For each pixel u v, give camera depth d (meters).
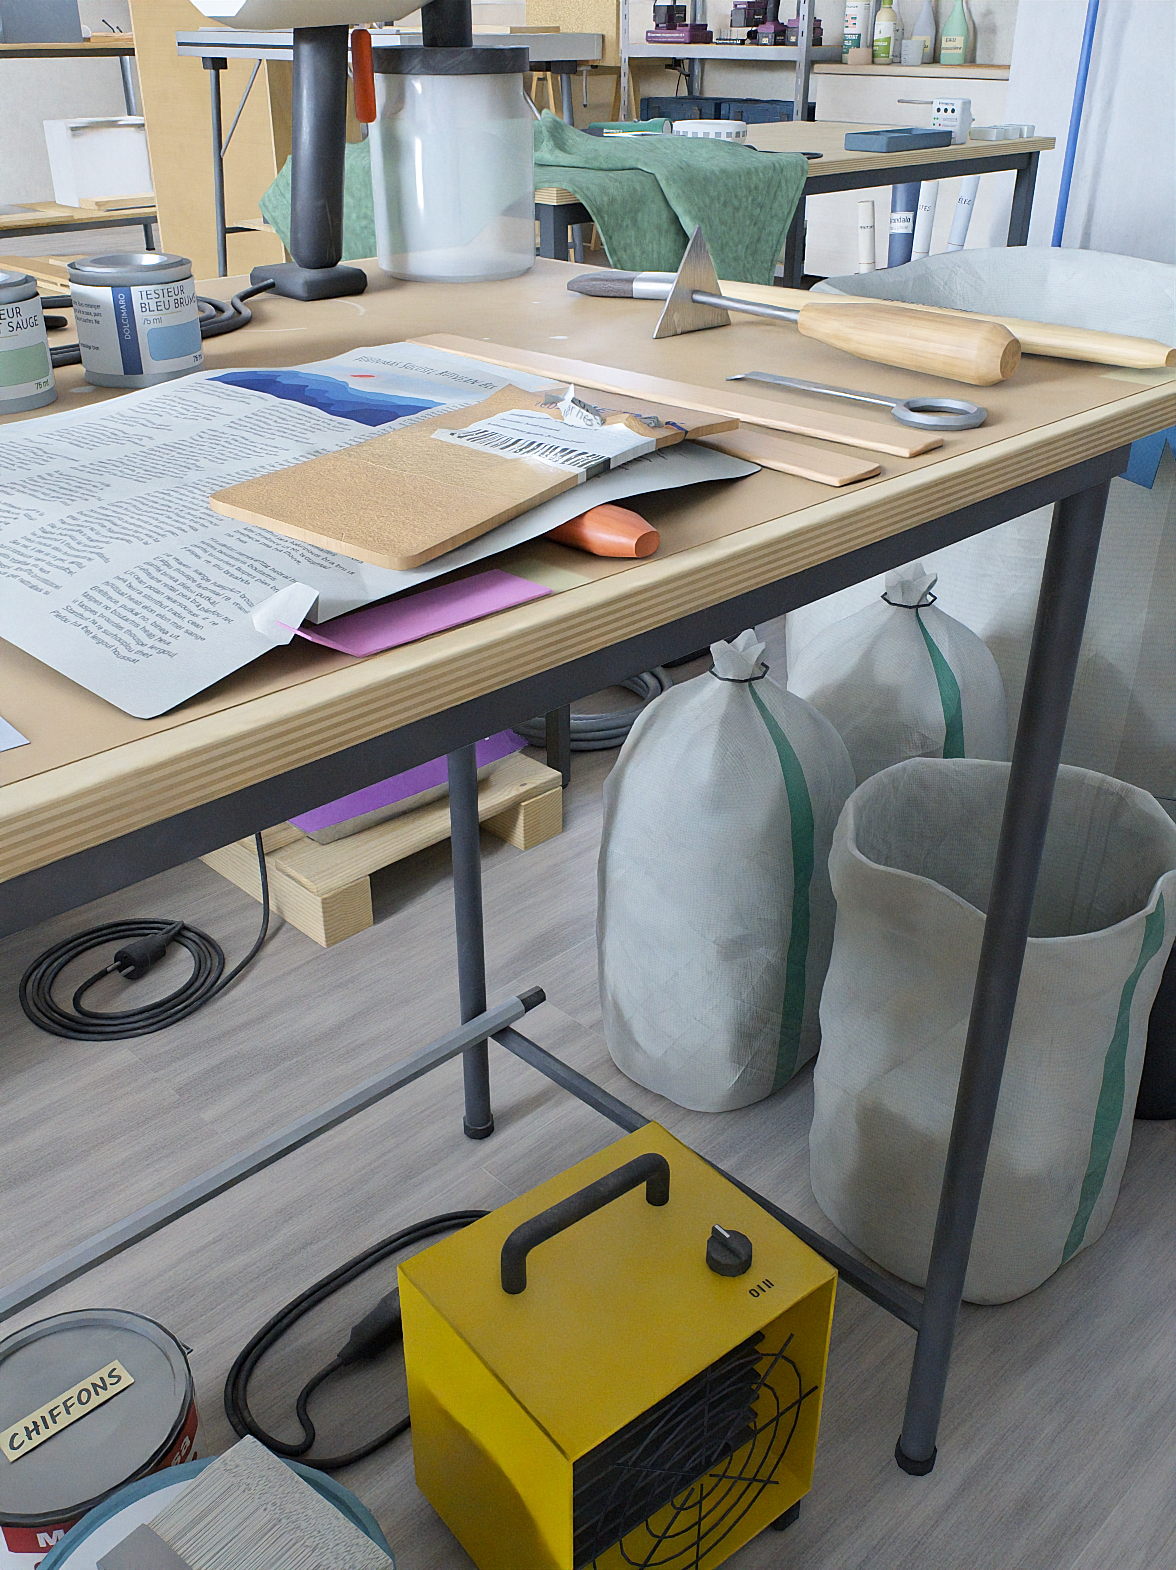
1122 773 1.636
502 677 0.400
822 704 1.429
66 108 6.975
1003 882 0.806
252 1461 0.827
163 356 0.644
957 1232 0.932
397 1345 1.149
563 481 0.454
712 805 1.223
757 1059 1.344
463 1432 0.902
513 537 0.427
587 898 1.731
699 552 0.452
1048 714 0.751
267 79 4.864
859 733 1.398
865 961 1.098
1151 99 3.207
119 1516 0.823
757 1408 1.029
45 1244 1.243
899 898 1.035
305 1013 1.530
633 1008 1.347
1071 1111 1.059
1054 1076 1.036
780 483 0.517
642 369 0.682
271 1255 1.232
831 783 1.281
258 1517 0.791
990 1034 0.853
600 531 0.438
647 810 1.268
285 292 0.845
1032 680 0.748
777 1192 1.300
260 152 5.032
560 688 0.461
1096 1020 1.024
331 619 0.400
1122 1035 1.066
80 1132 1.367
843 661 1.428
